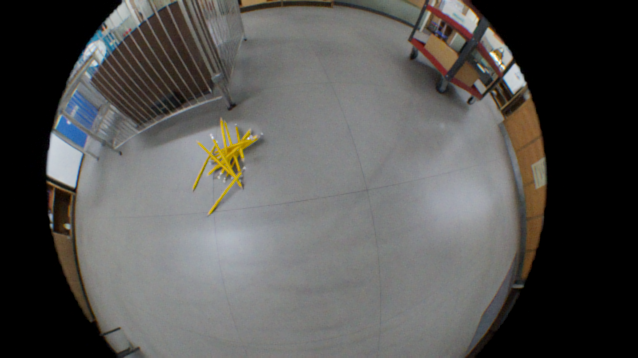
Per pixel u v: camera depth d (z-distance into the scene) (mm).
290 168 435
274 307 328
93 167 468
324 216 398
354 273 354
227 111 498
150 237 369
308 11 924
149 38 175
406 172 431
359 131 470
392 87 547
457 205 393
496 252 286
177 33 226
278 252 373
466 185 415
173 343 233
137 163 452
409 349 229
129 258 333
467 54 207
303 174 430
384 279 343
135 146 479
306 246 377
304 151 449
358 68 577
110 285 254
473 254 323
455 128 503
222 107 505
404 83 566
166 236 375
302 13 889
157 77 346
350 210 402
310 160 441
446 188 414
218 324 299
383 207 402
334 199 410
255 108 497
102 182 429
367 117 487
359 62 595
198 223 391
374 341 273
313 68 565
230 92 528
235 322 307
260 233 387
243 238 382
